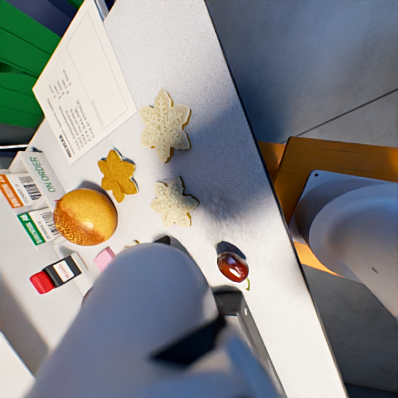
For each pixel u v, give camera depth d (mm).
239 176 169
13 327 320
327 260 173
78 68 205
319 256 175
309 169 214
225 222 192
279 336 214
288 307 195
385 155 182
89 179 268
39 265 382
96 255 338
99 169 251
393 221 111
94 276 372
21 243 368
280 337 214
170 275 53
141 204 239
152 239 253
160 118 169
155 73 170
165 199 201
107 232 247
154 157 203
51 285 311
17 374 287
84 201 221
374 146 183
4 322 313
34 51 283
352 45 676
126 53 175
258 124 901
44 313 364
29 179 316
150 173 214
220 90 151
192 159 184
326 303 1068
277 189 238
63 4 198
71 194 224
